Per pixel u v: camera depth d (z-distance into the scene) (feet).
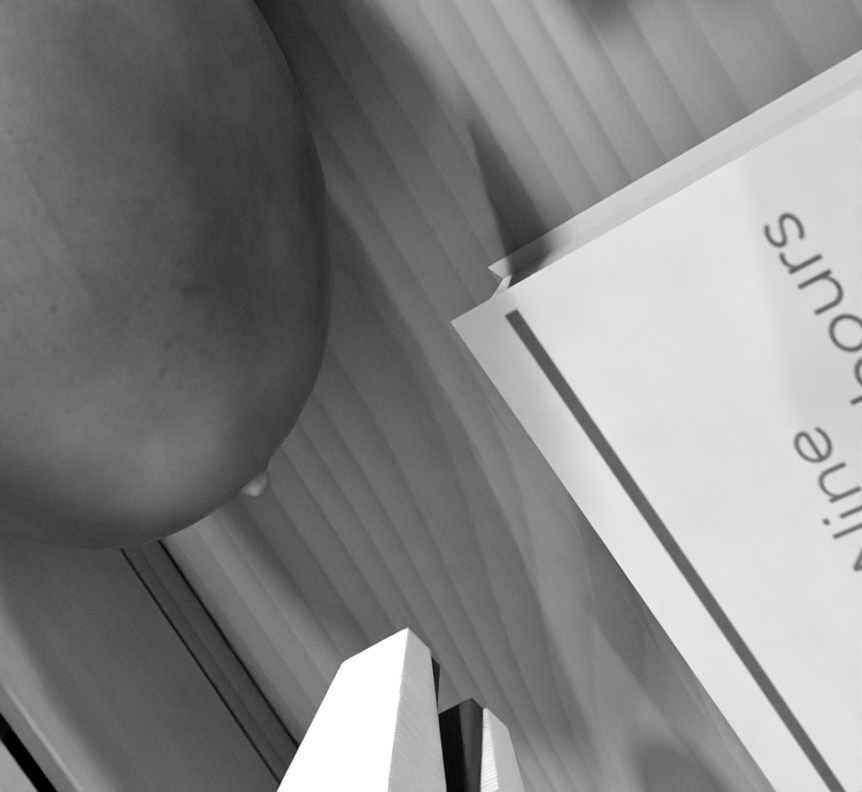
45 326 1.140
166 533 1.281
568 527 1.465
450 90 1.321
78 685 1.527
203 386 1.192
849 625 1.325
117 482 1.214
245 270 1.181
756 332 1.242
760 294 1.227
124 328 1.152
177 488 1.236
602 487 1.349
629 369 1.293
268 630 1.642
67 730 1.507
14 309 1.134
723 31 1.224
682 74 1.250
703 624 1.373
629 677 1.514
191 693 1.614
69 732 1.508
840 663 1.343
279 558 1.596
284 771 1.676
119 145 1.120
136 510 1.239
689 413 1.292
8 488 1.215
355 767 0.533
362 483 1.522
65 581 1.545
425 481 1.497
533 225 1.348
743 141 1.248
